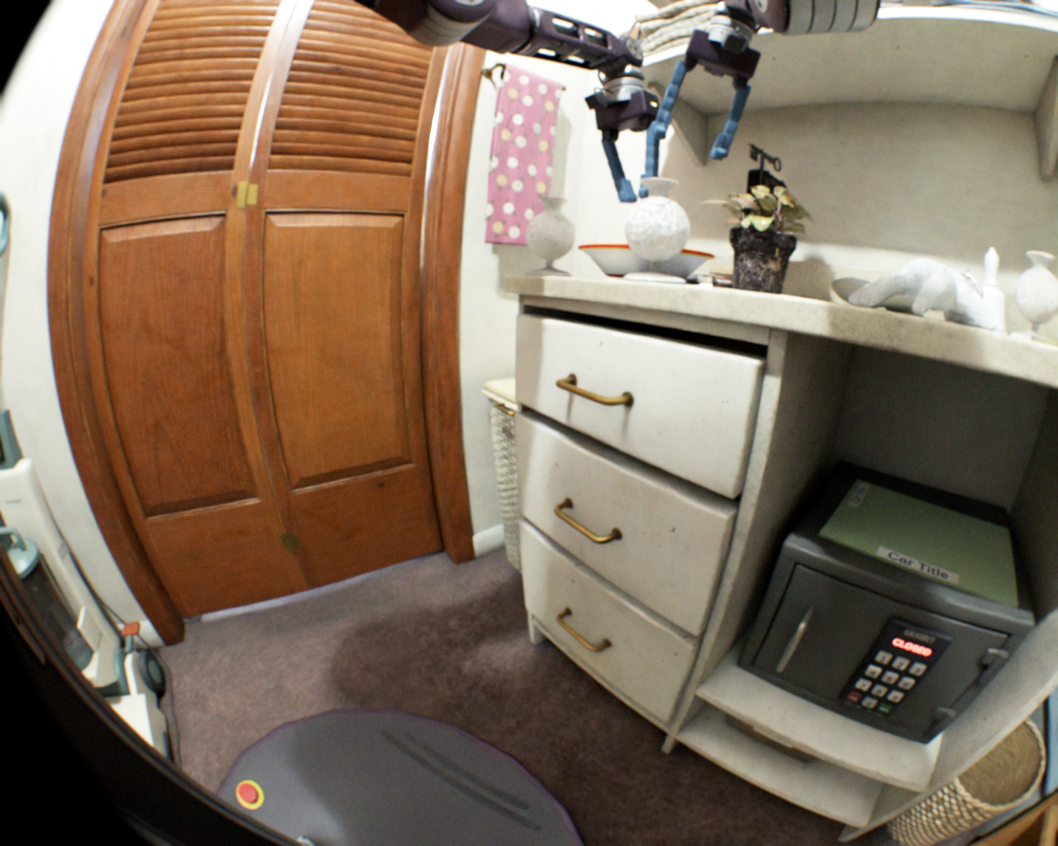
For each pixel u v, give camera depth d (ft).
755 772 1.260
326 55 1.744
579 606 1.910
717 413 1.213
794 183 2.255
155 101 0.809
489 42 1.150
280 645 1.754
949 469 1.745
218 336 1.743
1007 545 1.067
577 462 1.737
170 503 1.430
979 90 1.132
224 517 1.814
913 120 1.610
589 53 1.477
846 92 1.751
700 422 1.261
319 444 2.467
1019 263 1.339
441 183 2.623
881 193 1.873
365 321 2.631
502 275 3.273
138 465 1.211
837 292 1.766
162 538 1.320
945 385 1.754
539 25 1.163
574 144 3.491
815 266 2.214
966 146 1.418
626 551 1.583
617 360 1.491
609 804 1.277
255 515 2.037
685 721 1.585
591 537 1.558
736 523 1.259
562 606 2.037
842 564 1.208
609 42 1.478
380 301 2.694
